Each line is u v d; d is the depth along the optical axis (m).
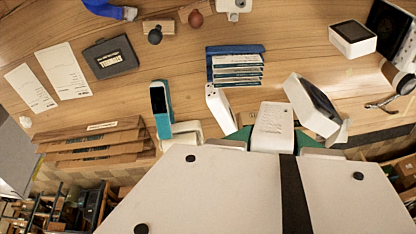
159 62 0.445
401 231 0.057
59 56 0.407
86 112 0.534
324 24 0.387
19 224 2.621
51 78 0.445
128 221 0.078
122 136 0.540
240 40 0.416
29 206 2.780
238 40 0.416
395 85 0.393
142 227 0.074
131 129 0.552
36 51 0.391
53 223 2.142
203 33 0.403
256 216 0.079
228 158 0.120
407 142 2.344
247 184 0.098
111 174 2.433
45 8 0.330
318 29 0.396
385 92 0.521
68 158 0.578
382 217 0.066
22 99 0.483
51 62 0.416
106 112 0.538
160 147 0.568
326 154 0.119
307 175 0.099
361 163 0.103
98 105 0.519
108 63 0.420
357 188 0.085
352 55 0.340
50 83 0.457
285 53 0.439
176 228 0.075
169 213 0.083
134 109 0.536
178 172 0.110
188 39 0.411
